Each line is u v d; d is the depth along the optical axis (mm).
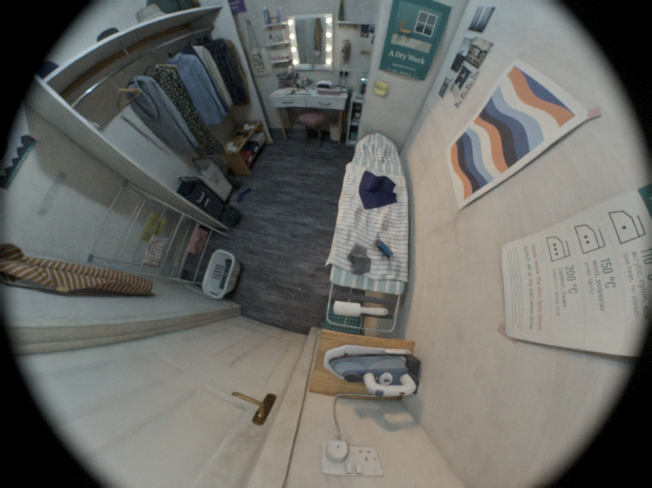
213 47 621
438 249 491
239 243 1549
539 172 141
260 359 672
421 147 700
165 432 121
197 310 805
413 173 792
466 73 281
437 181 543
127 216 746
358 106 1584
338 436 237
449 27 238
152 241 790
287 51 1080
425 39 328
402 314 643
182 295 975
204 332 718
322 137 2109
